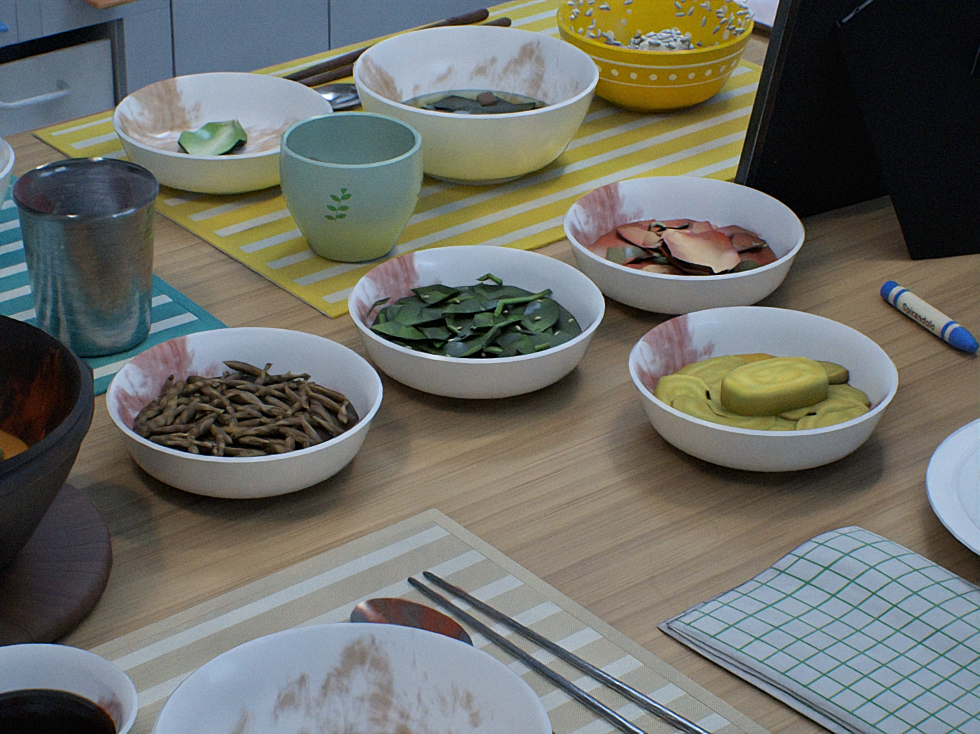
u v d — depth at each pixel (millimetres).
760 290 1263
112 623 1027
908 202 1330
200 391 1168
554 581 1061
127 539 1084
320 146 1346
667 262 1297
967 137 1330
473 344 1209
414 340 1210
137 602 1041
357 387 1157
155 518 1100
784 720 976
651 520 1105
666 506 1115
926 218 1336
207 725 902
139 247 1207
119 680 946
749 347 1214
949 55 1315
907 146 1322
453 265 1266
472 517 1105
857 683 989
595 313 1212
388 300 1248
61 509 1080
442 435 1168
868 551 1067
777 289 1308
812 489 1130
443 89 1477
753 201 1333
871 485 1134
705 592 1055
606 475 1138
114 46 2978
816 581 1052
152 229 1216
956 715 972
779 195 1362
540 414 1187
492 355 1206
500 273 1267
